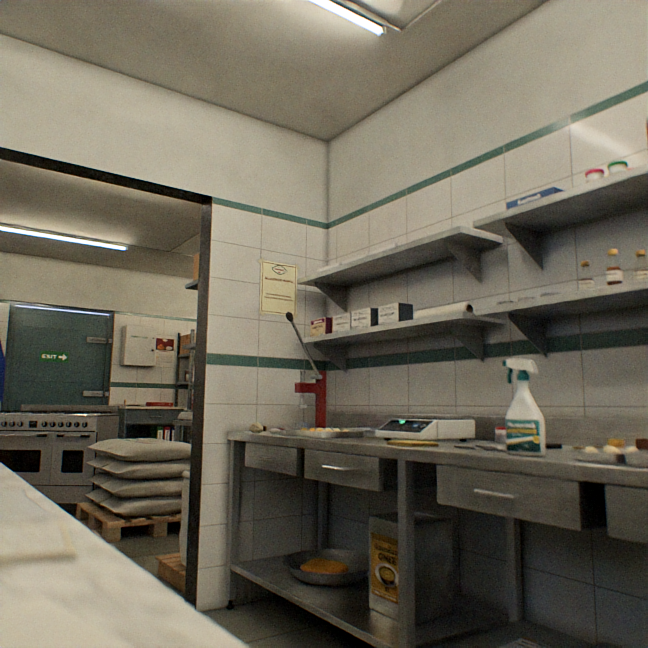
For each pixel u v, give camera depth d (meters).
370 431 2.541
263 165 3.265
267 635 2.493
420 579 2.079
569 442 2.034
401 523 1.868
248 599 2.920
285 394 3.179
